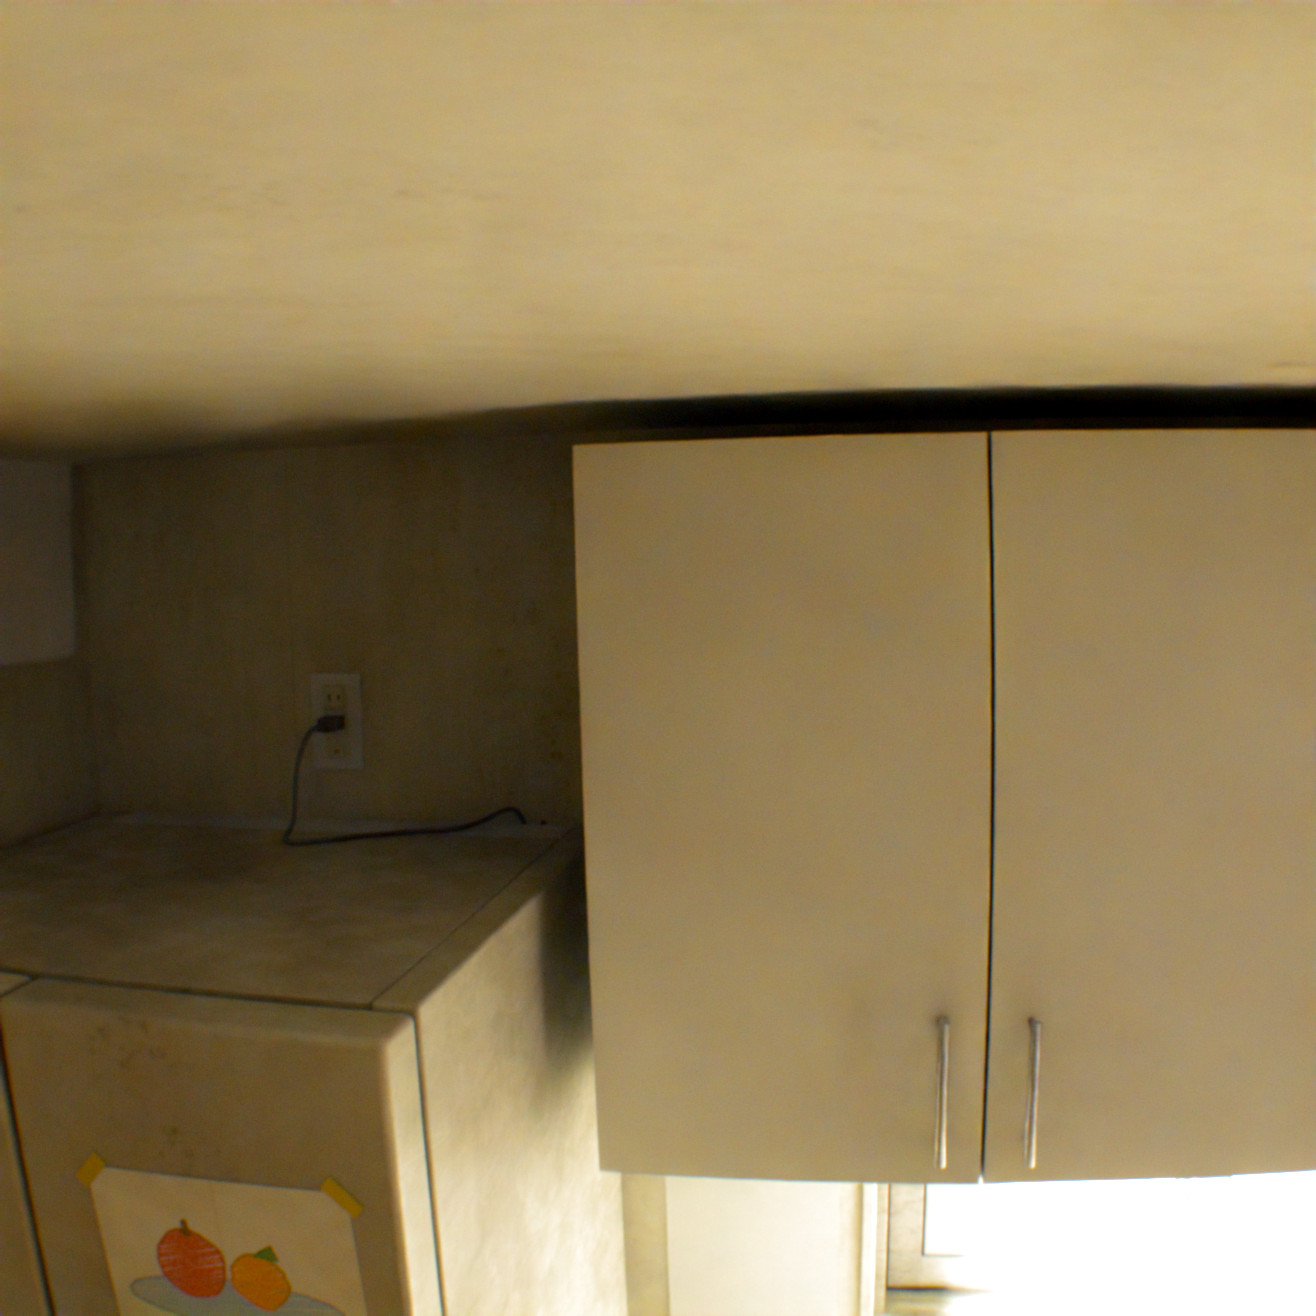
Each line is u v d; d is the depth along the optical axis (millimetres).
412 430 1447
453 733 1614
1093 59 330
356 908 1216
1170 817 1140
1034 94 362
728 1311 1611
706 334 830
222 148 388
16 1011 936
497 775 1608
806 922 1202
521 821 1600
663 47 326
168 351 787
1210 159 421
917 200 492
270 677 1650
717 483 1186
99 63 304
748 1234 1598
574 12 300
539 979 1267
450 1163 998
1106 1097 1167
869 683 1176
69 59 298
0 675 1498
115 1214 935
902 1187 1660
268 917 1183
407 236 529
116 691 1692
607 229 534
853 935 1196
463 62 331
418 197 468
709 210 507
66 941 1089
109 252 512
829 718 1185
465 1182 1030
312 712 1637
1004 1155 1187
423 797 1627
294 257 553
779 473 1176
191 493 1651
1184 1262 1584
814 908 1200
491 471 1581
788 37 320
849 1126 1210
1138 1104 1162
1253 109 364
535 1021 1249
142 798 1697
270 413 1191
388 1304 900
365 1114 889
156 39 293
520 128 392
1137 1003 1156
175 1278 930
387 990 984
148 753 1690
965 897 1176
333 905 1226
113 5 269
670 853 1218
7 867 1354
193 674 1669
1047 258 598
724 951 1217
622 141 411
